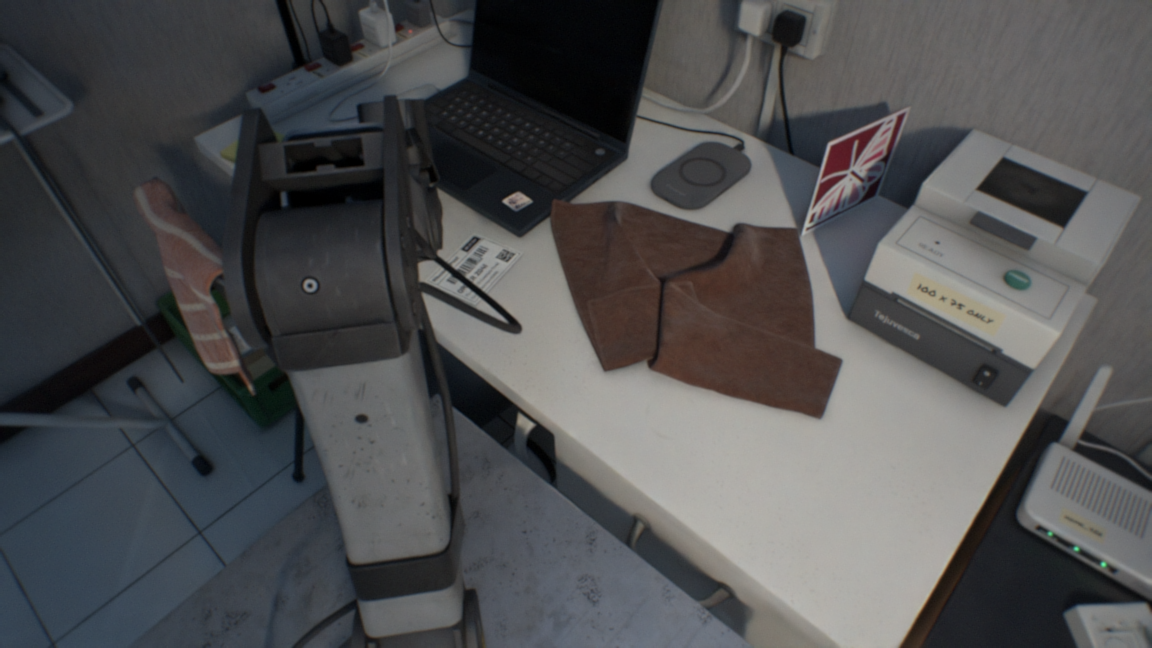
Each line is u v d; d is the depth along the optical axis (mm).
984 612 789
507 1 1036
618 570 619
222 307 1809
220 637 582
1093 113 762
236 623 590
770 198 959
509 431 1598
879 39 879
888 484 676
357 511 401
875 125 839
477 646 452
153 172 1551
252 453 1563
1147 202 773
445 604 429
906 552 632
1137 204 721
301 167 390
